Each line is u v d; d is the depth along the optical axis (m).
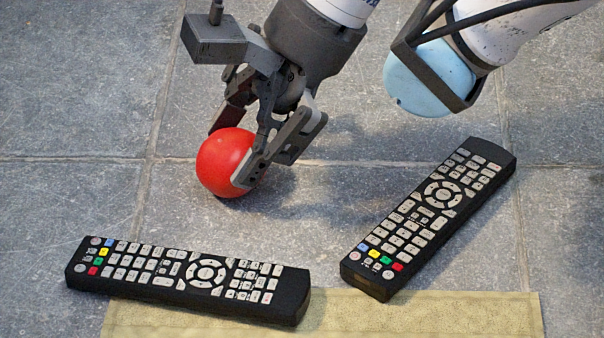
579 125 0.999
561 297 0.858
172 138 1.008
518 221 0.918
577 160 0.967
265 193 0.953
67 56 1.102
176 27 1.130
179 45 1.108
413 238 0.877
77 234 0.927
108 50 1.107
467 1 0.716
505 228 0.912
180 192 0.958
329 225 0.923
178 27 1.130
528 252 0.893
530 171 0.959
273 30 0.855
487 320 0.840
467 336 0.830
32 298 0.878
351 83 1.055
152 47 1.107
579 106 1.018
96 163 0.988
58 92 1.062
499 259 0.889
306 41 0.842
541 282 0.870
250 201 0.946
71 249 0.915
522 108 1.019
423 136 0.997
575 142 0.983
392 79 0.744
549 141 0.986
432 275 0.879
